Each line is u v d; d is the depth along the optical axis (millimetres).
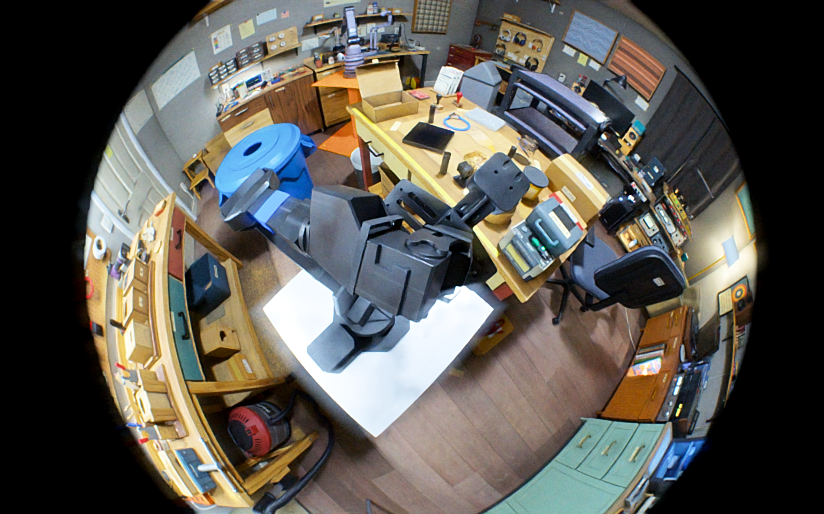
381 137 711
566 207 584
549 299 1443
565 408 1106
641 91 780
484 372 1210
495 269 241
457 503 786
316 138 1940
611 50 722
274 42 911
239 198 228
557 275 1531
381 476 868
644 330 1252
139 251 345
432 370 512
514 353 1269
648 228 1323
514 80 992
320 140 1926
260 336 1142
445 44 2050
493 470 916
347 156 1826
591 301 1042
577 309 1429
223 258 1099
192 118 943
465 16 1600
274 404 927
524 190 180
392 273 133
